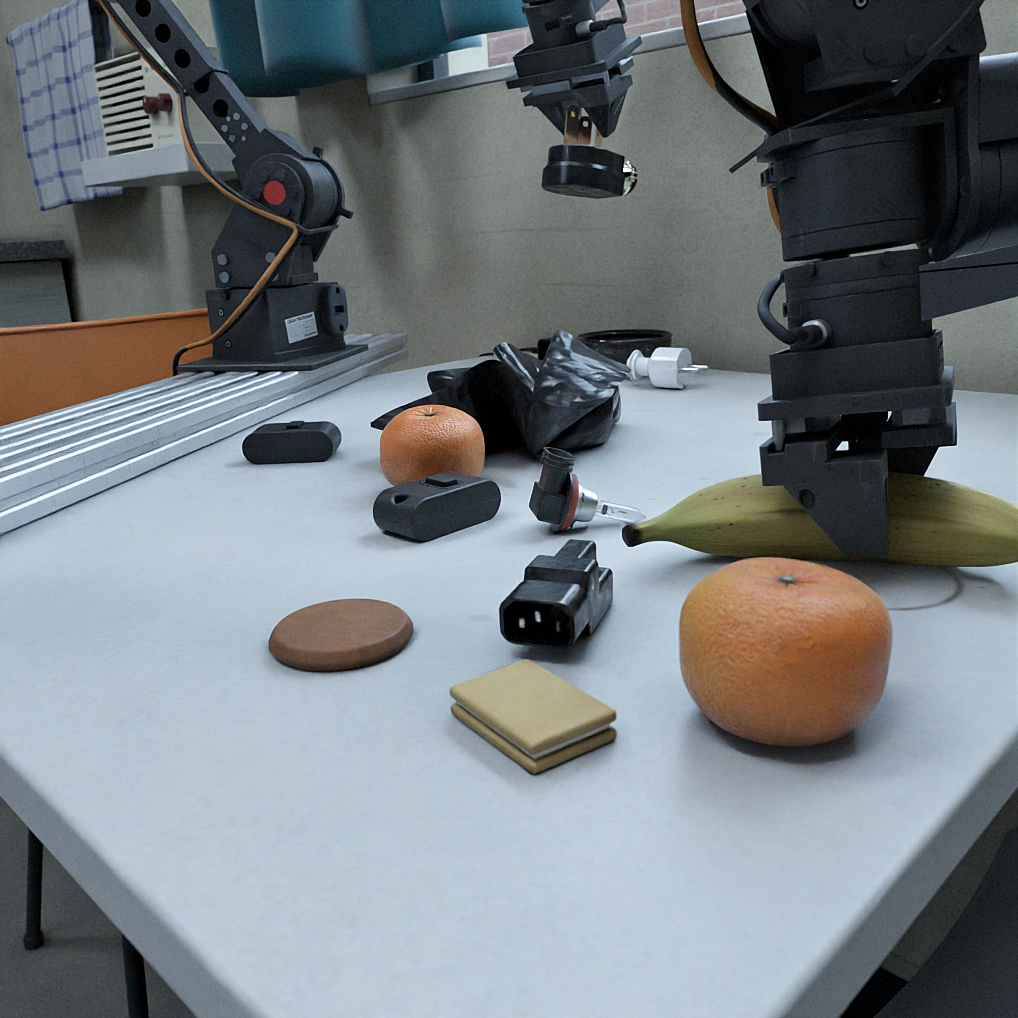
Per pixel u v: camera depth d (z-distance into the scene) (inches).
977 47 13.60
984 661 12.66
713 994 7.47
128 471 24.27
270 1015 7.50
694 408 30.01
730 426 27.25
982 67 13.88
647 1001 7.44
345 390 36.54
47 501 21.44
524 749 10.54
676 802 9.94
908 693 11.92
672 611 14.73
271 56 42.67
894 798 9.83
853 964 8.29
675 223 38.55
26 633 15.07
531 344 45.86
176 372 38.01
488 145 44.76
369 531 19.34
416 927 8.34
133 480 24.37
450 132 46.32
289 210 33.30
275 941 8.26
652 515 19.50
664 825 9.57
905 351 13.98
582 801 10.03
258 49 45.10
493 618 14.79
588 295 42.64
